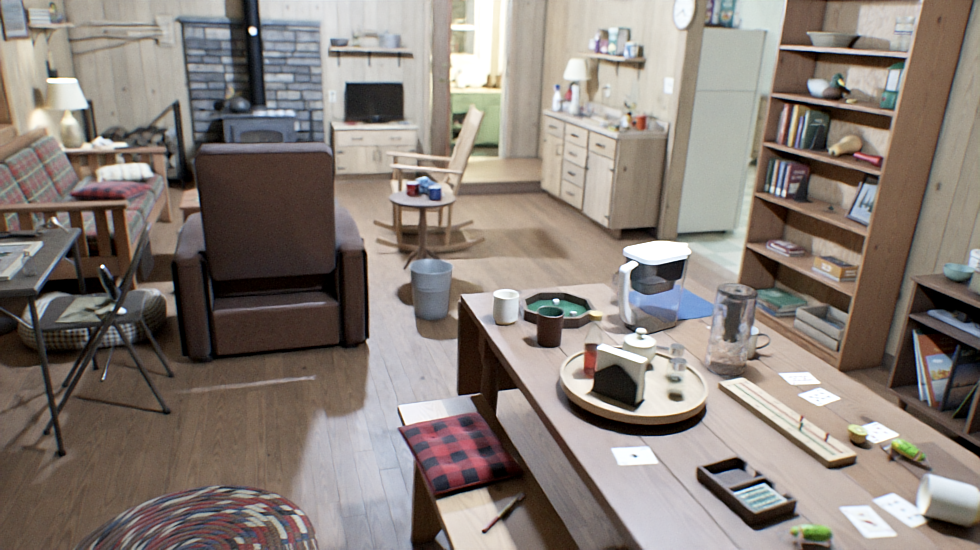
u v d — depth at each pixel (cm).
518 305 239.3
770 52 880.4
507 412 315.9
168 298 426.0
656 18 563.0
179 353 358.4
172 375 334.7
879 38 357.6
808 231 414.6
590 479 150.3
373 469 272.4
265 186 321.5
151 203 499.8
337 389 329.8
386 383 336.8
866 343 363.8
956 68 322.3
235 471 268.1
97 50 663.0
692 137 564.0
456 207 658.7
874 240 341.3
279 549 229.0
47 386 262.8
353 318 361.3
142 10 663.0
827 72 392.2
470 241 531.7
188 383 329.9
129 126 692.8
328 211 337.1
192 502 249.3
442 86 704.0
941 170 333.1
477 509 184.0
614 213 567.2
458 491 190.8
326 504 251.9
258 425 298.5
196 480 262.0
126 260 408.5
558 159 659.6
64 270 402.2
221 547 228.9
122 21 661.1
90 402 311.0
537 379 190.0
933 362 306.2
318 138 746.1
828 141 395.0
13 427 290.4
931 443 166.6
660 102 566.0
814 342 379.5
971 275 289.3
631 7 599.5
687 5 515.7
